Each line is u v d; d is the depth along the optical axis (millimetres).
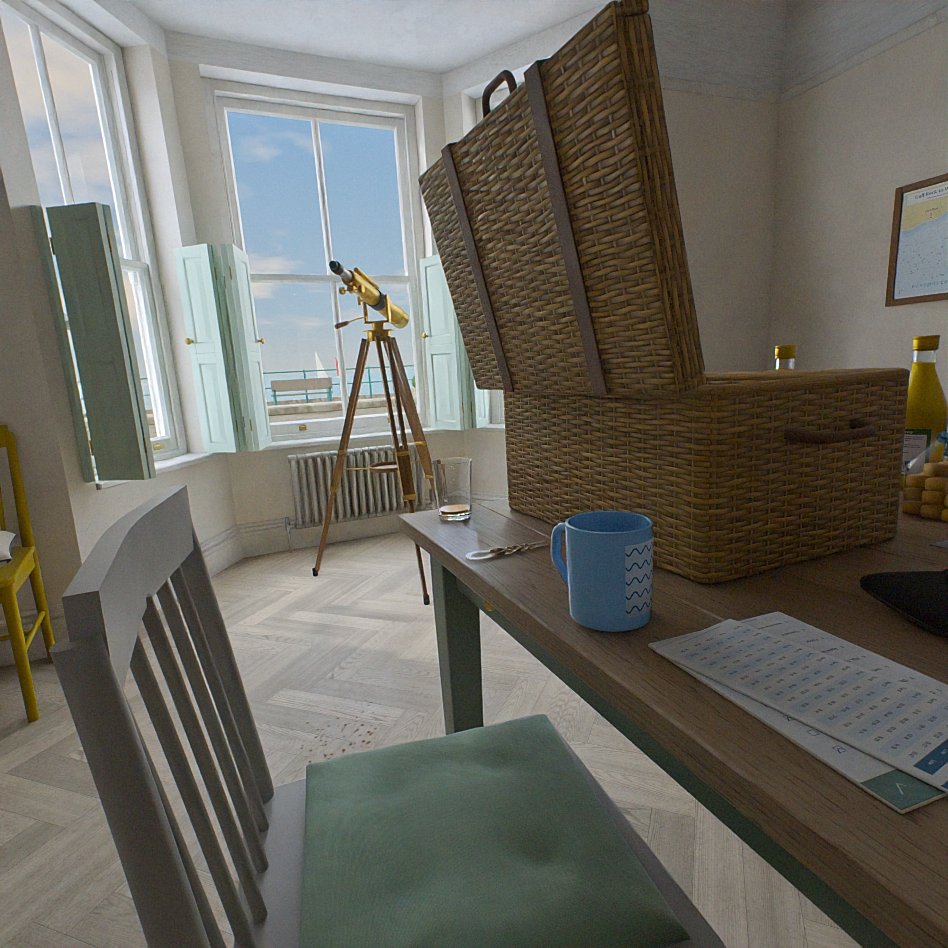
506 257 758
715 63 3093
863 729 385
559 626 565
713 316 3336
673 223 547
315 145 3419
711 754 381
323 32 2971
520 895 580
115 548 449
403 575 2928
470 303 892
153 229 2961
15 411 2151
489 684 1891
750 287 3409
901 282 2829
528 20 2963
